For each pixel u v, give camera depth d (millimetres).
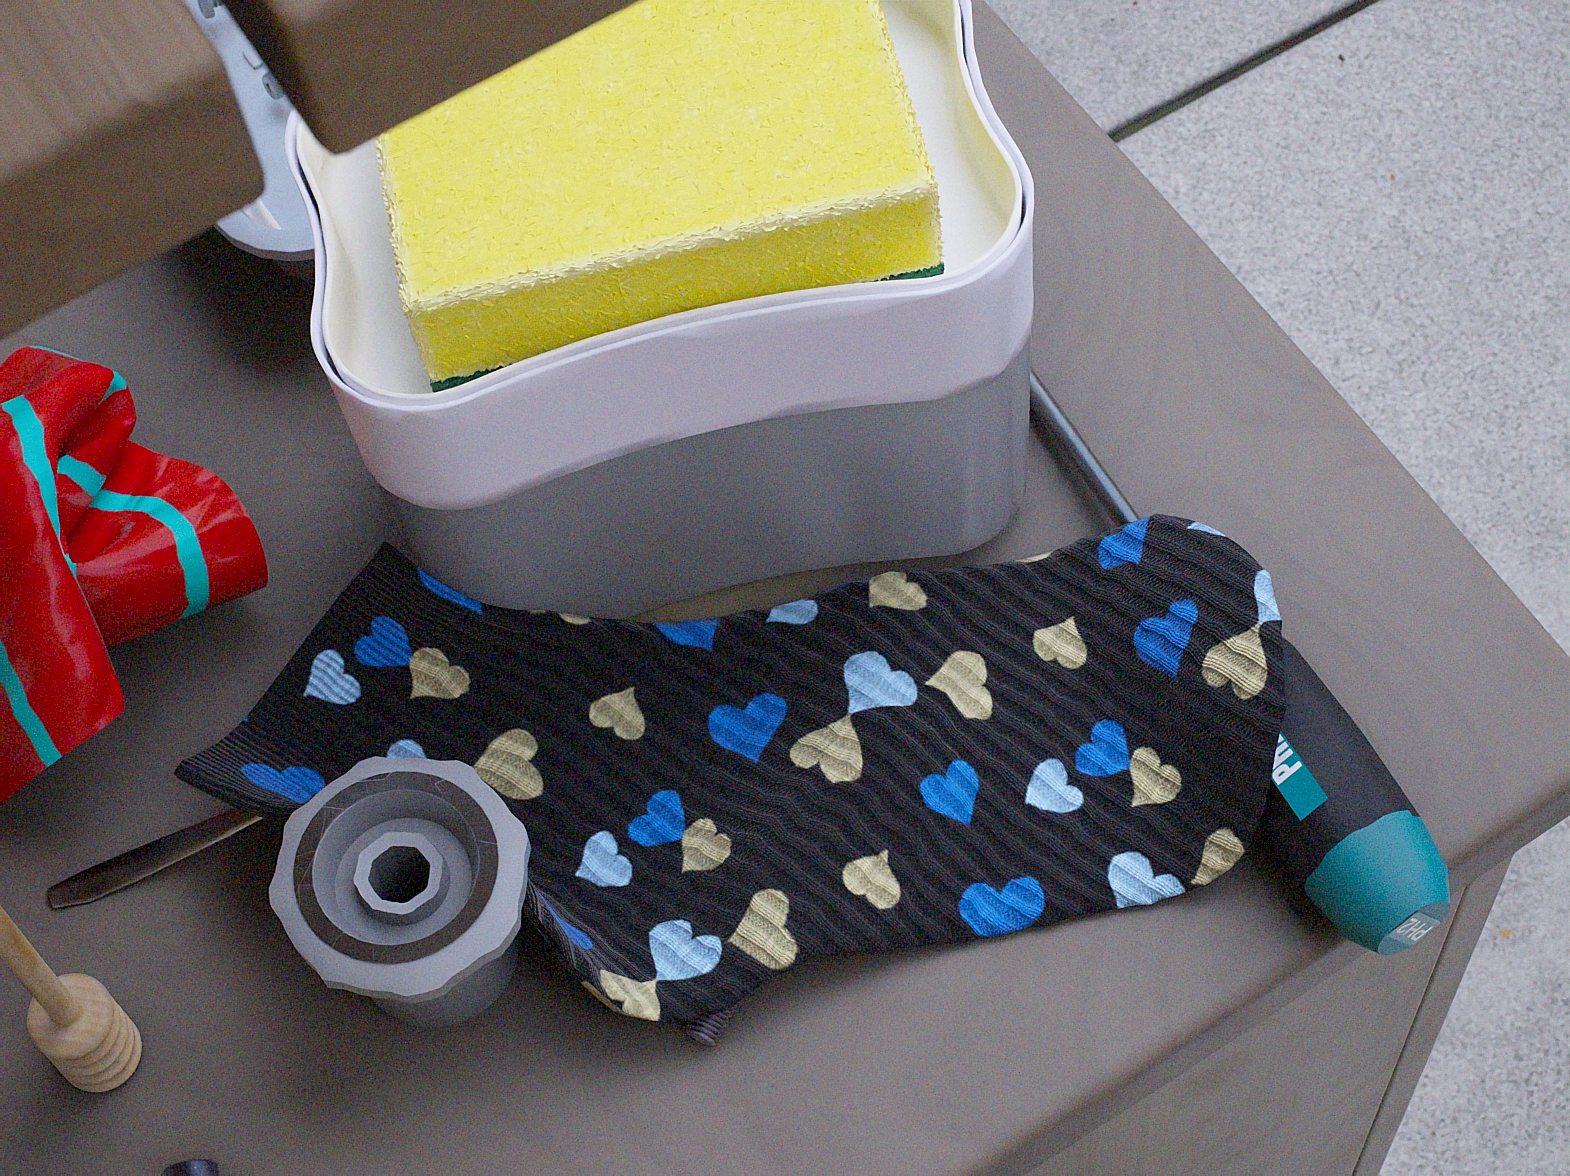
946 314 557
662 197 545
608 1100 595
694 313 552
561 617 628
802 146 549
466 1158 590
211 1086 603
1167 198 1774
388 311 583
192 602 643
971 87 575
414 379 573
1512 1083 1456
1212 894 609
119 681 658
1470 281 1723
